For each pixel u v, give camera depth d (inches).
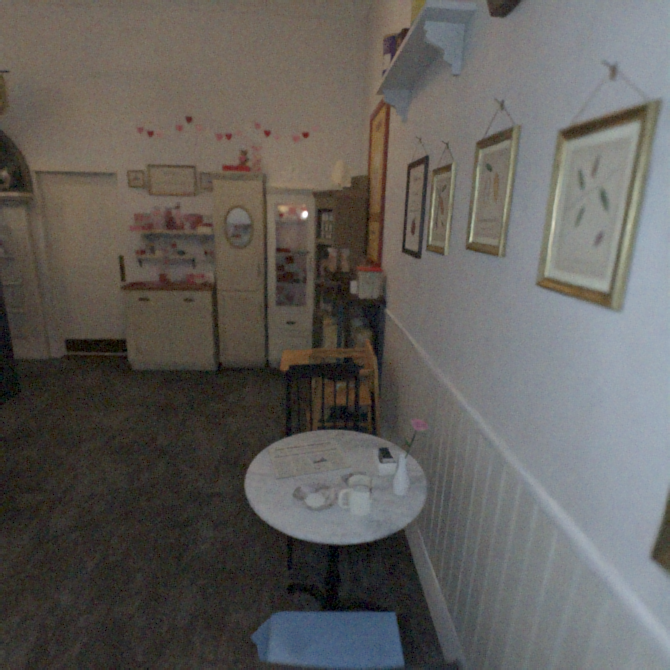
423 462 77.90
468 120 57.83
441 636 64.50
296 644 46.43
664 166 25.80
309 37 159.15
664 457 25.61
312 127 167.74
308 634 47.62
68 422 129.17
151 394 151.28
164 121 163.35
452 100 64.24
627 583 28.29
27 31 151.58
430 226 73.70
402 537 87.27
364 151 161.30
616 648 29.05
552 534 37.20
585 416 33.12
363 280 116.09
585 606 32.50
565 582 35.13
